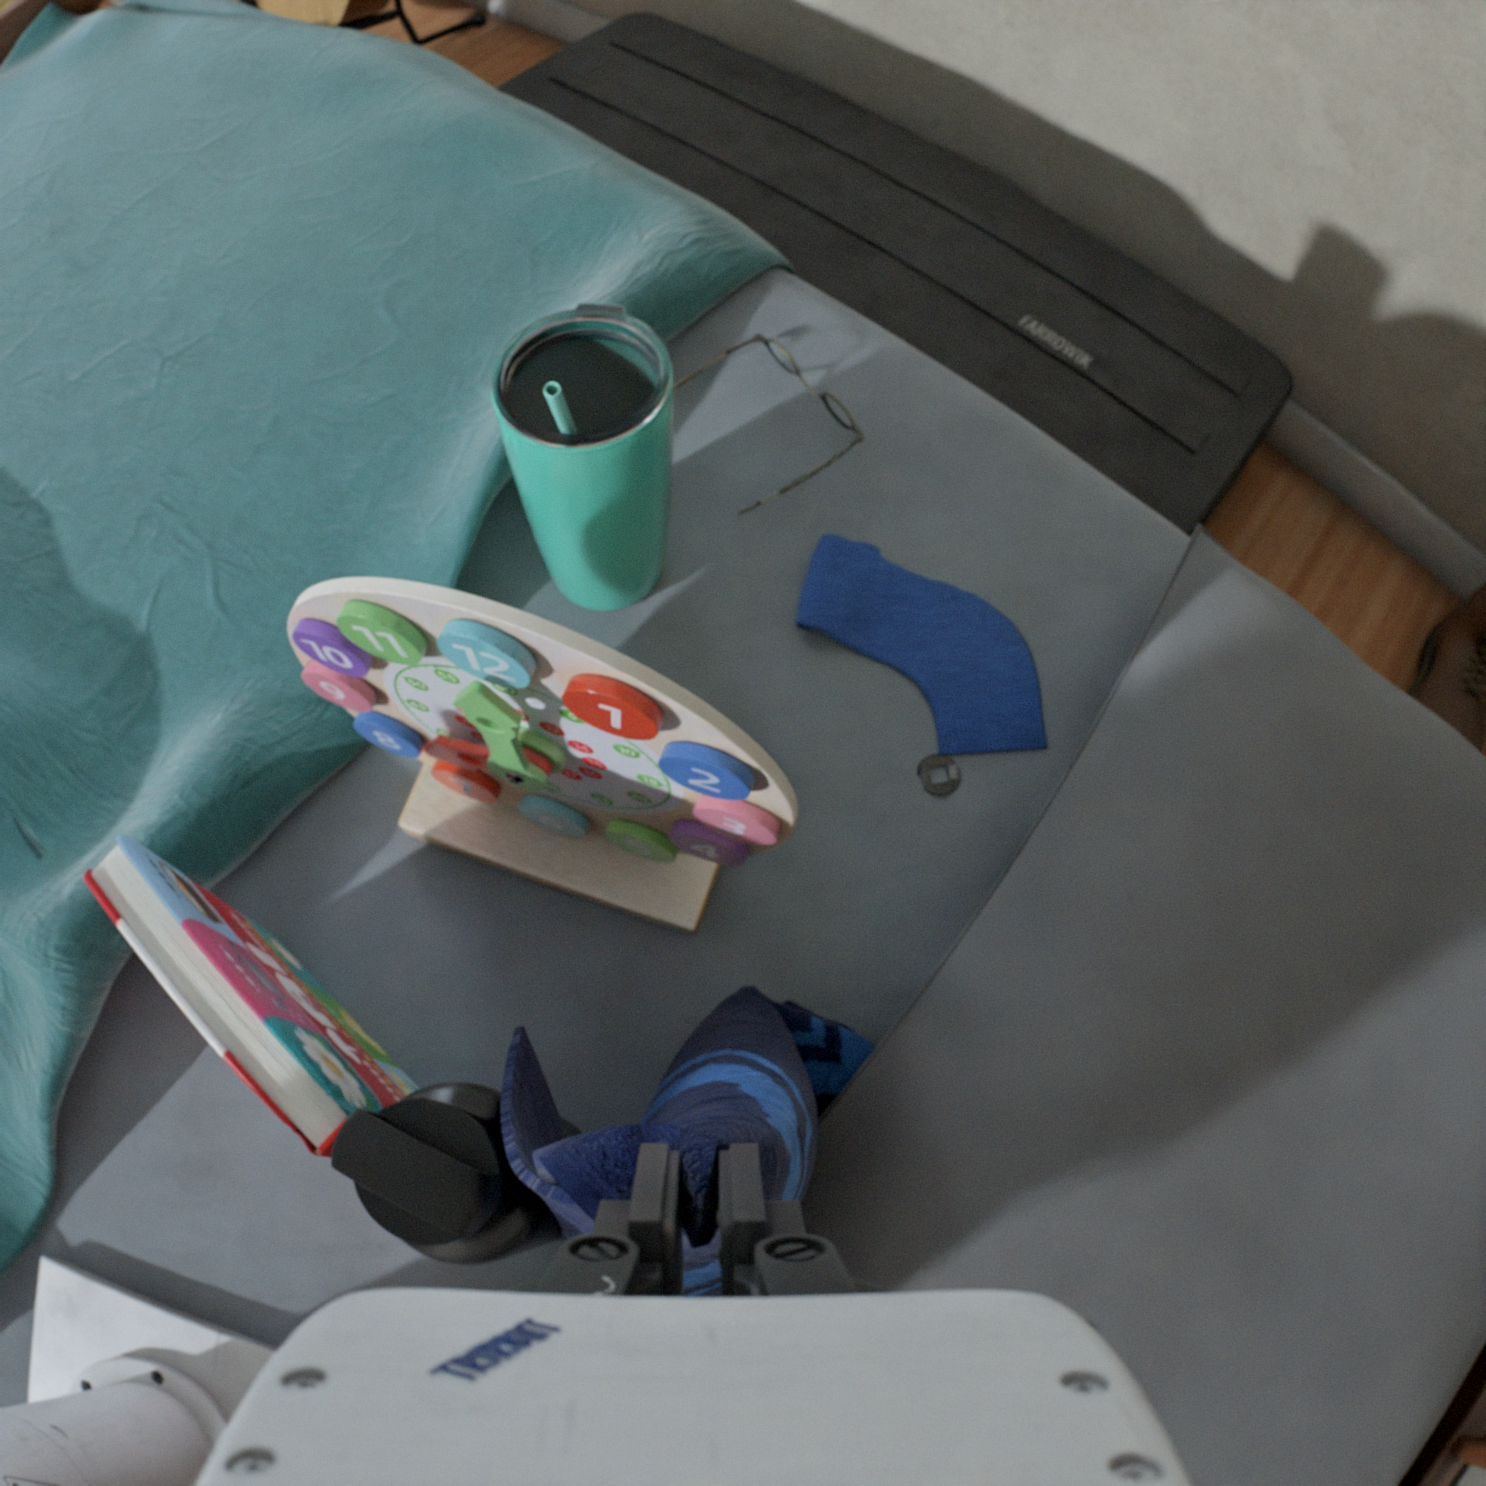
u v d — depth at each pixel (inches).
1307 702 22.07
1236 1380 15.92
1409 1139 17.84
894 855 25.45
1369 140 38.76
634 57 56.35
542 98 54.60
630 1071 23.37
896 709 26.82
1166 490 45.42
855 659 27.32
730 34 59.52
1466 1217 16.96
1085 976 19.38
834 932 24.72
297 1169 22.02
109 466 28.75
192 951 16.17
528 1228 15.08
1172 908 19.63
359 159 33.94
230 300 31.31
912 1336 4.51
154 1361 19.08
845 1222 18.03
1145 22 42.03
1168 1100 18.04
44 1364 18.70
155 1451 15.93
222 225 32.88
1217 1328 16.38
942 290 49.33
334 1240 21.46
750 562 28.42
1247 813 20.51
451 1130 13.91
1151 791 21.57
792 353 31.15
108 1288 19.78
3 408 29.76
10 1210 20.35
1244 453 46.53
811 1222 18.31
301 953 23.98
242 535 27.85
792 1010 23.35
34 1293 19.93
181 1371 19.18
